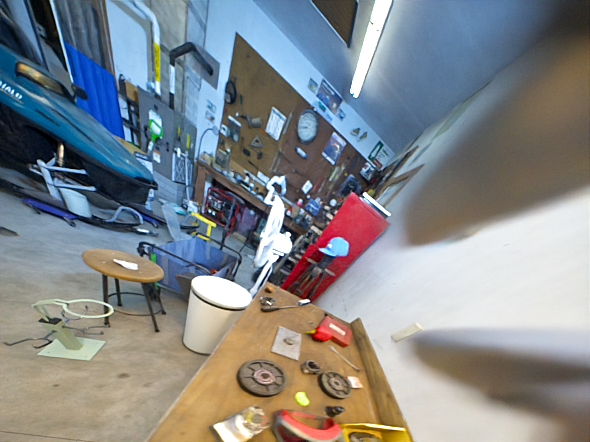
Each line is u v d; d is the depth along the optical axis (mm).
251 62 2317
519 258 486
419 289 744
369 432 482
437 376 57
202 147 3021
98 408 855
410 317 702
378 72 1810
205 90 2542
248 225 3955
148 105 2335
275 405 396
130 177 1543
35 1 2090
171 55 2059
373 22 1356
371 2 1348
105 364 995
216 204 3287
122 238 1844
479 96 1290
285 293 873
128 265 884
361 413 527
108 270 816
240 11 2067
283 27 2069
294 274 1749
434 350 53
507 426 344
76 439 754
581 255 386
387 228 1406
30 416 735
